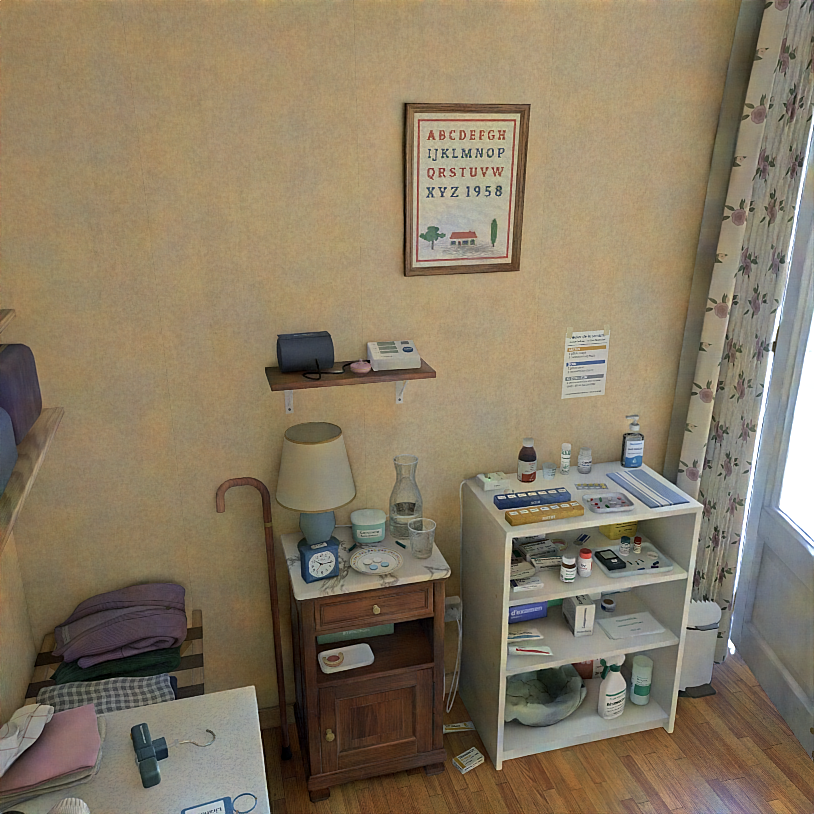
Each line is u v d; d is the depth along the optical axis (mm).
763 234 2170
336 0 1859
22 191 1813
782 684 2513
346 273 2079
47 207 1837
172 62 1809
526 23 1995
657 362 2439
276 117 1906
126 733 1474
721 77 2186
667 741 2431
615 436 2489
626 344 2387
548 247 2212
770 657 2594
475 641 2396
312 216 2006
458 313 2204
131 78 1797
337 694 2100
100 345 1969
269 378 2001
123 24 1760
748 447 2425
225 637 2343
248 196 1948
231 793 1339
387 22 1905
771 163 2096
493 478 2297
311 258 2040
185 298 1987
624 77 2111
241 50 1839
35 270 1874
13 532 2066
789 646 2489
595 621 2431
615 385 2425
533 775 2300
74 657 1900
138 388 2030
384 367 2062
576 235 2223
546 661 2246
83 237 1878
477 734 2454
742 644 2791
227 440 2142
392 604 2053
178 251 1946
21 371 1698
